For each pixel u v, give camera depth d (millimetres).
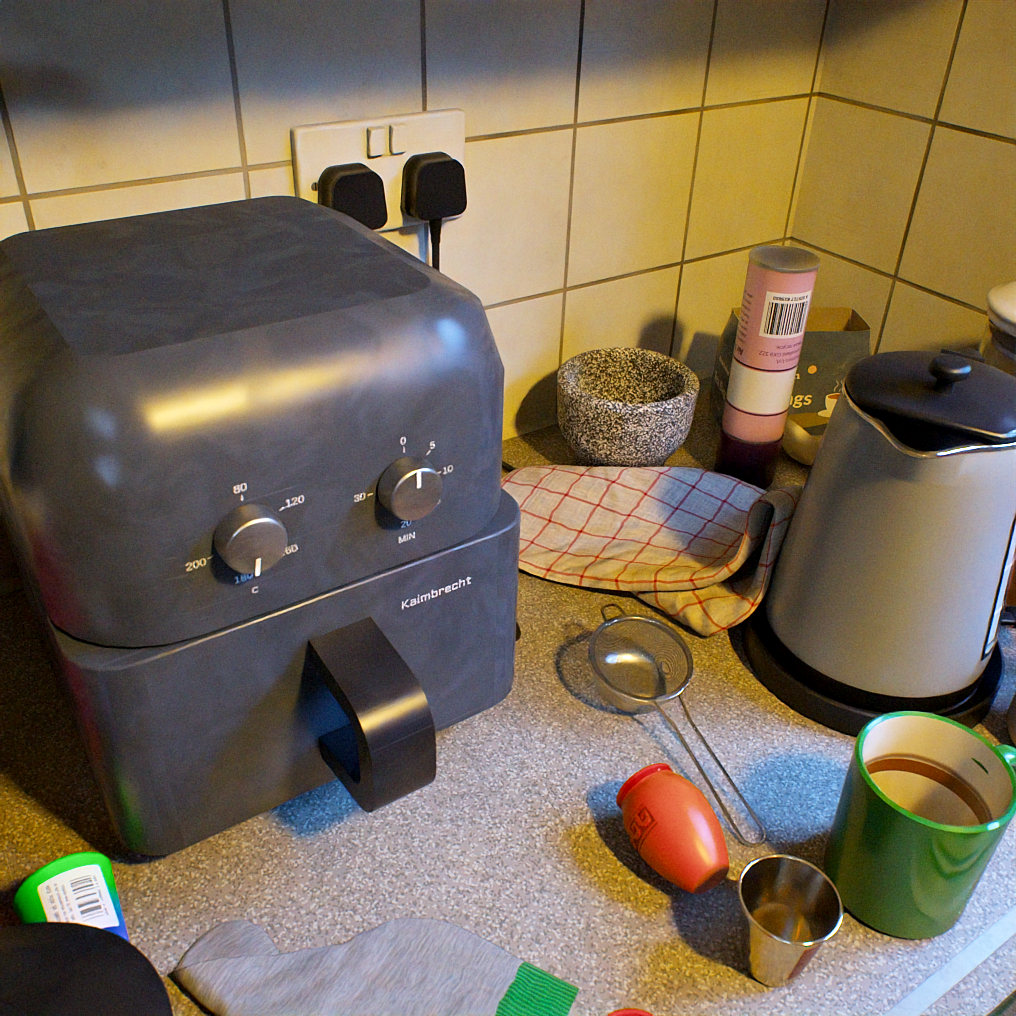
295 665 520
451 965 514
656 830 544
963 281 932
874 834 510
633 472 870
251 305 480
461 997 500
